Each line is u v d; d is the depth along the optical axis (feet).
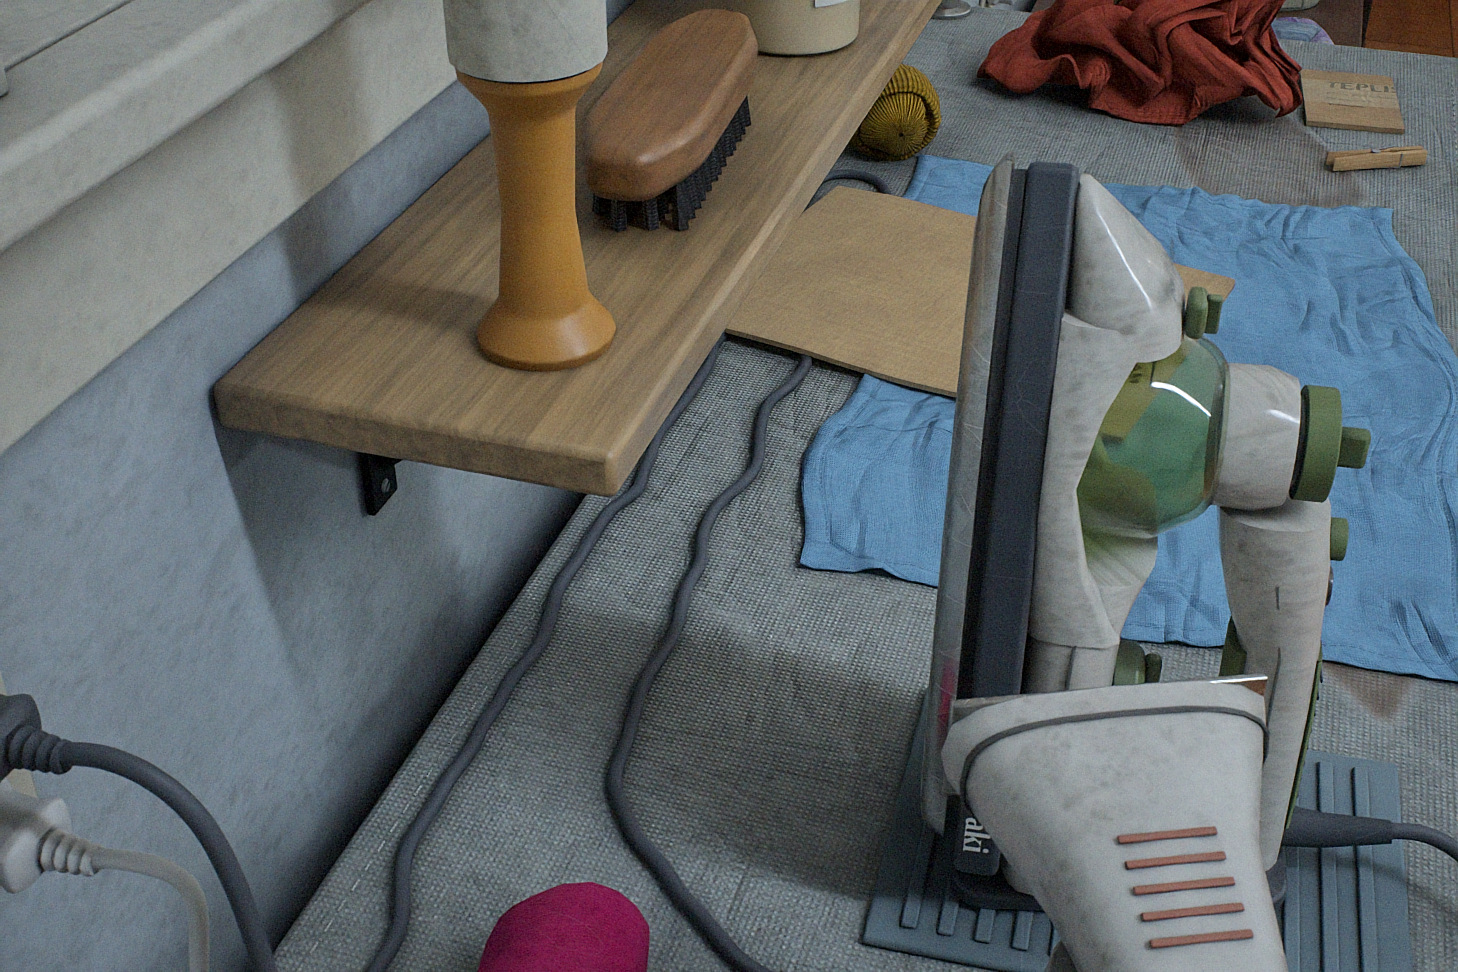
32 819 1.599
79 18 1.656
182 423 1.930
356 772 2.512
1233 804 1.483
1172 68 4.224
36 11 1.673
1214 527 2.870
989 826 1.550
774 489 2.973
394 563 2.515
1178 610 2.683
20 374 1.586
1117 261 1.760
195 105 1.624
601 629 2.659
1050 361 1.787
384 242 2.250
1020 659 1.909
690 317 2.082
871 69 2.757
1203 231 3.787
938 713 1.965
